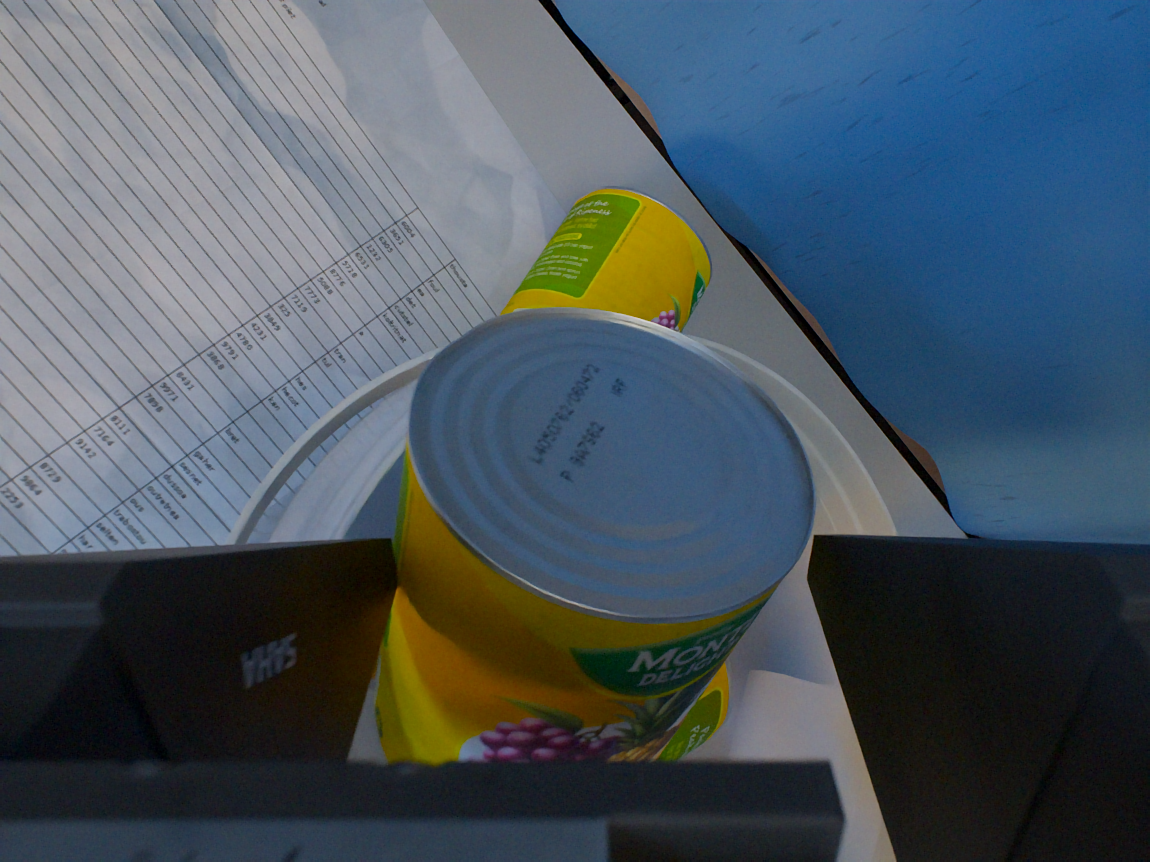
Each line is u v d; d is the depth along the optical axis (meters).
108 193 0.325
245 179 0.353
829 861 0.050
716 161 0.461
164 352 0.329
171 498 0.325
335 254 0.370
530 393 0.158
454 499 0.137
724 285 0.491
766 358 0.502
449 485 0.139
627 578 0.134
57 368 0.310
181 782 0.051
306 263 0.363
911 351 0.496
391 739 0.196
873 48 0.369
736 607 0.135
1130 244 0.382
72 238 0.317
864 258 0.467
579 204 0.392
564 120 0.443
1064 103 0.345
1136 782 0.064
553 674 0.143
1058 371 0.448
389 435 0.180
